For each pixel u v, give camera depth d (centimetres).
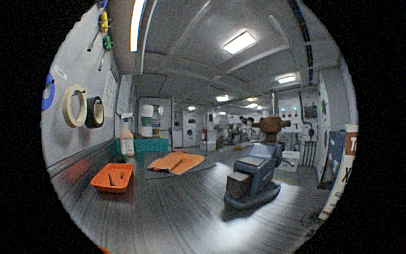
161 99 252.8
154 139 74.6
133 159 49.6
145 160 50.1
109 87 39.6
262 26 45.3
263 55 83.9
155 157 57.7
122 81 68.5
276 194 16.0
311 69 64.5
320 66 44.4
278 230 6.0
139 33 26.3
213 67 130.1
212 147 451.2
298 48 48.6
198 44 83.6
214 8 38.0
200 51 95.7
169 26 55.4
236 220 12.9
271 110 481.0
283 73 106.9
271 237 5.3
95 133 26.9
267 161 19.7
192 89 223.2
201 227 12.0
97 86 25.3
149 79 155.0
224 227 11.5
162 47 82.8
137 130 217.7
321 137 97.5
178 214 15.7
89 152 21.6
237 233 9.3
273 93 204.7
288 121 22.9
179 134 517.9
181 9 38.6
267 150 23.8
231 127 446.5
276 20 30.1
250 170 19.2
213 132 678.6
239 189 16.6
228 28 58.5
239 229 10.2
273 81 148.5
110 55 28.6
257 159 21.8
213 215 15.5
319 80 70.6
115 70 42.9
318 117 117.3
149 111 83.1
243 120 514.5
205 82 185.7
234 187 17.8
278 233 5.3
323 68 45.0
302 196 10.8
